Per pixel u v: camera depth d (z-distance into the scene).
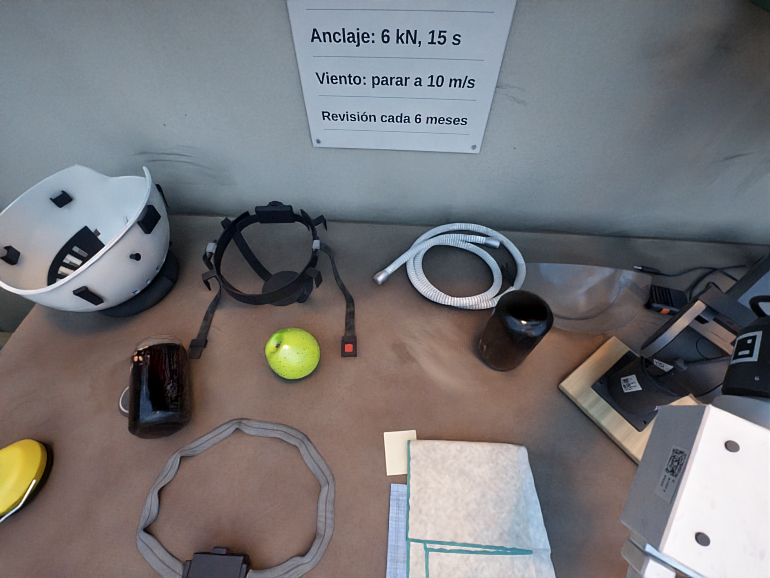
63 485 0.431
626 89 0.488
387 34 0.456
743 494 0.165
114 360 0.537
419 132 0.567
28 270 0.503
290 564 0.383
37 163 0.688
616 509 0.411
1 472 0.403
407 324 0.571
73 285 0.439
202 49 0.492
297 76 0.514
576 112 0.522
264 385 0.511
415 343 0.550
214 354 0.542
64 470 0.442
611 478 0.432
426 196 0.681
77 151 0.657
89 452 0.455
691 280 0.620
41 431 0.472
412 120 0.552
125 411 0.481
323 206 0.725
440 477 0.420
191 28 0.471
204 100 0.555
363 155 0.617
